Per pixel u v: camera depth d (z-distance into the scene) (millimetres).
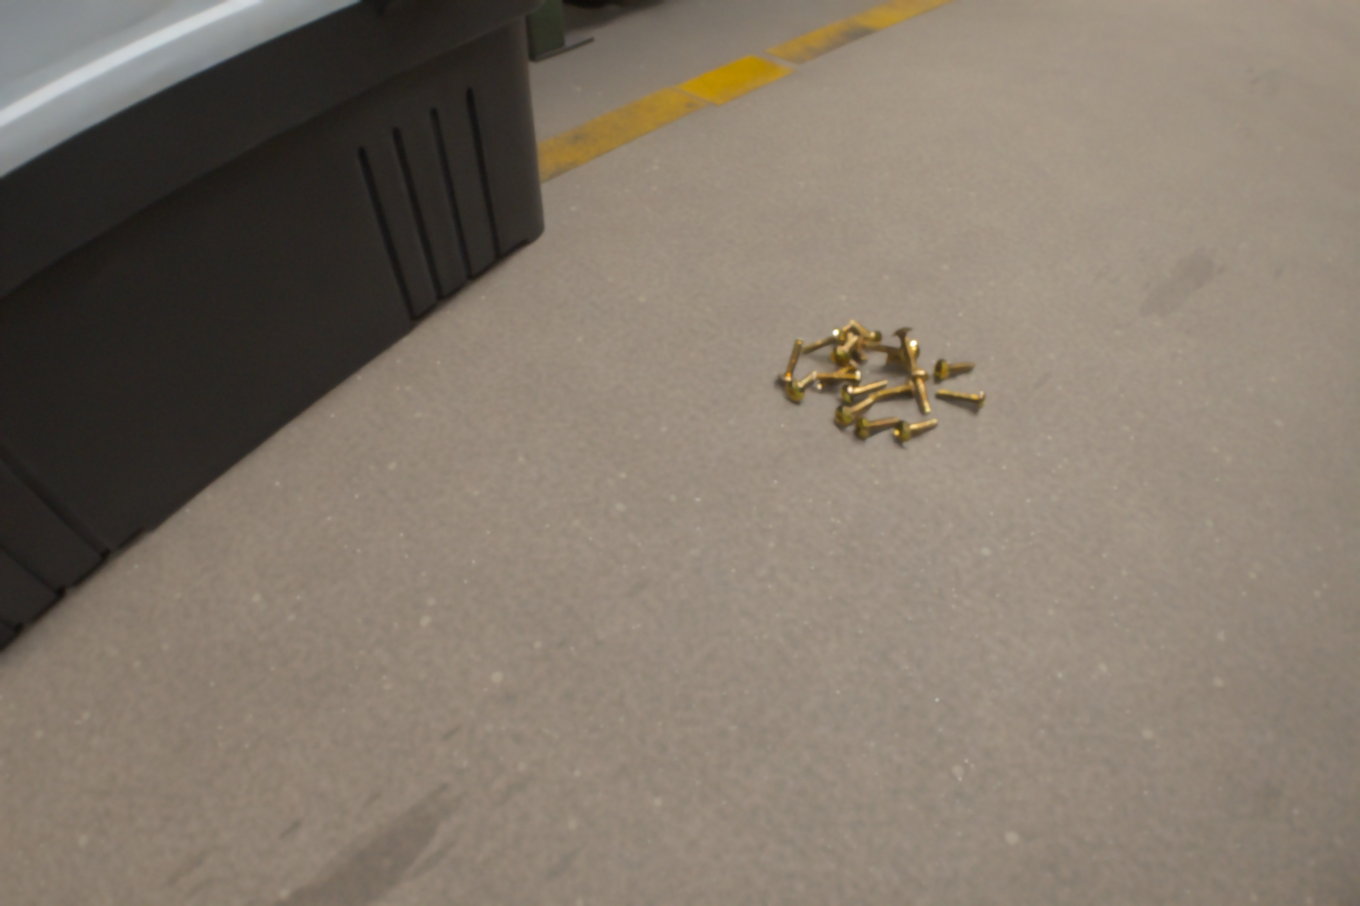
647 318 503
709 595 367
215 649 353
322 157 377
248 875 287
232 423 413
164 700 336
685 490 409
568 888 285
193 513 407
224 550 391
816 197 594
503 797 308
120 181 289
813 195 596
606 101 715
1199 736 312
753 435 433
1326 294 512
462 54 418
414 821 302
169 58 279
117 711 332
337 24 335
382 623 362
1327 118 720
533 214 546
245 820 301
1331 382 452
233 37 297
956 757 313
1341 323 491
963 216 574
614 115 694
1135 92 730
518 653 350
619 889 284
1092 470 410
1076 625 350
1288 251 548
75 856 288
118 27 259
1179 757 306
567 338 492
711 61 772
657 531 392
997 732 319
